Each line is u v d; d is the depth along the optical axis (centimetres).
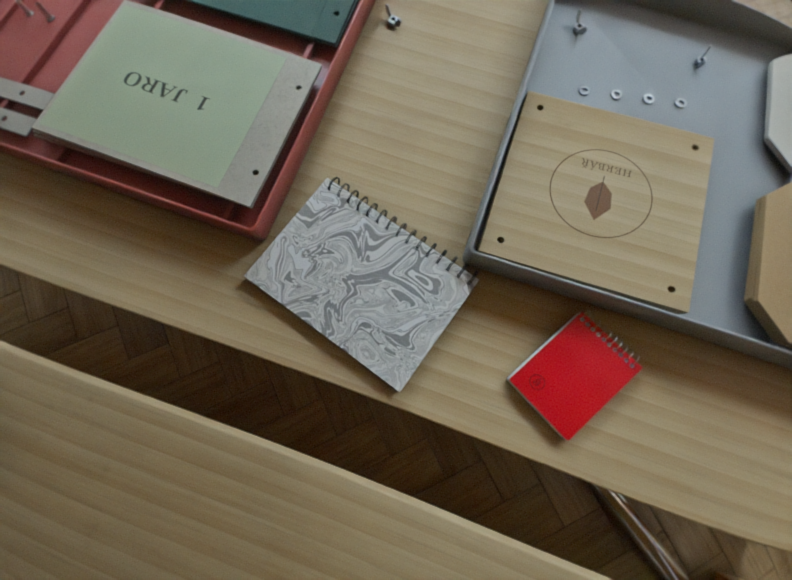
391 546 28.4
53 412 30.7
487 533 29.0
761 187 36.0
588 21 41.0
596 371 30.7
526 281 32.9
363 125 38.1
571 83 38.9
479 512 46.8
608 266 32.6
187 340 52.1
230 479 29.5
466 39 40.9
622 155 35.4
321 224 34.0
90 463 29.8
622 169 35.0
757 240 33.2
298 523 28.7
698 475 29.8
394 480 47.7
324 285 32.6
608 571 45.4
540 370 30.8
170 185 35.7
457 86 39.4
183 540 28.4
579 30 40.2
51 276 33.7
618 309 32.0
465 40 40.9
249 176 33.7
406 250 33.2
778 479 29.8
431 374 31.6
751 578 45.1
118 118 35.1
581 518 46.8
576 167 35.1
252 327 32.6
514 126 37.6
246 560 28.1
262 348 32.1
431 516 28.9
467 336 32.5
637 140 35.8
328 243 33.5
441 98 39.0
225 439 30.2
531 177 34.8
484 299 33.4
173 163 33.9
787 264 32.0
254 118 35.2
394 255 33.2
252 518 28.8
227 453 30.0
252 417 49.6
